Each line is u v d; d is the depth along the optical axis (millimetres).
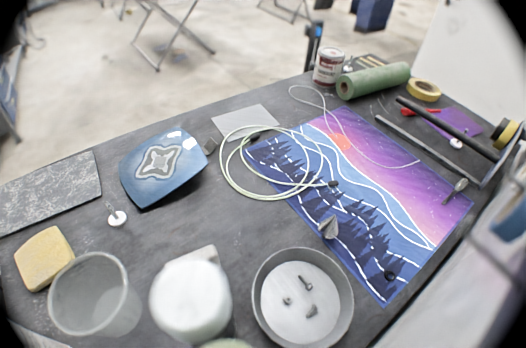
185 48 3004
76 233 434
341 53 750
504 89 1692
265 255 431
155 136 561
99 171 531
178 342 337
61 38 3258
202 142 606
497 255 240
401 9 5016
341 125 675
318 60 757
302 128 658
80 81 2454
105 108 2156
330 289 387
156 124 642
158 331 345
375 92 803
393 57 3191
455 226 483
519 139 620
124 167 519
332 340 323
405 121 709
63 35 3334
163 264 410
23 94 2299
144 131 622
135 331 341
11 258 388
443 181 563
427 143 651
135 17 3776
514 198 193
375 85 745
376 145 630
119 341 330
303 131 650
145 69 2632
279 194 510
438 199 527
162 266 408
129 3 4332
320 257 402
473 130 701
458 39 1843
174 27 3476
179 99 2281
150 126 636
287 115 694
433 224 485
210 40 3189
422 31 4114
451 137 669
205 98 2309
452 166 582
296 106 724
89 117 2067
